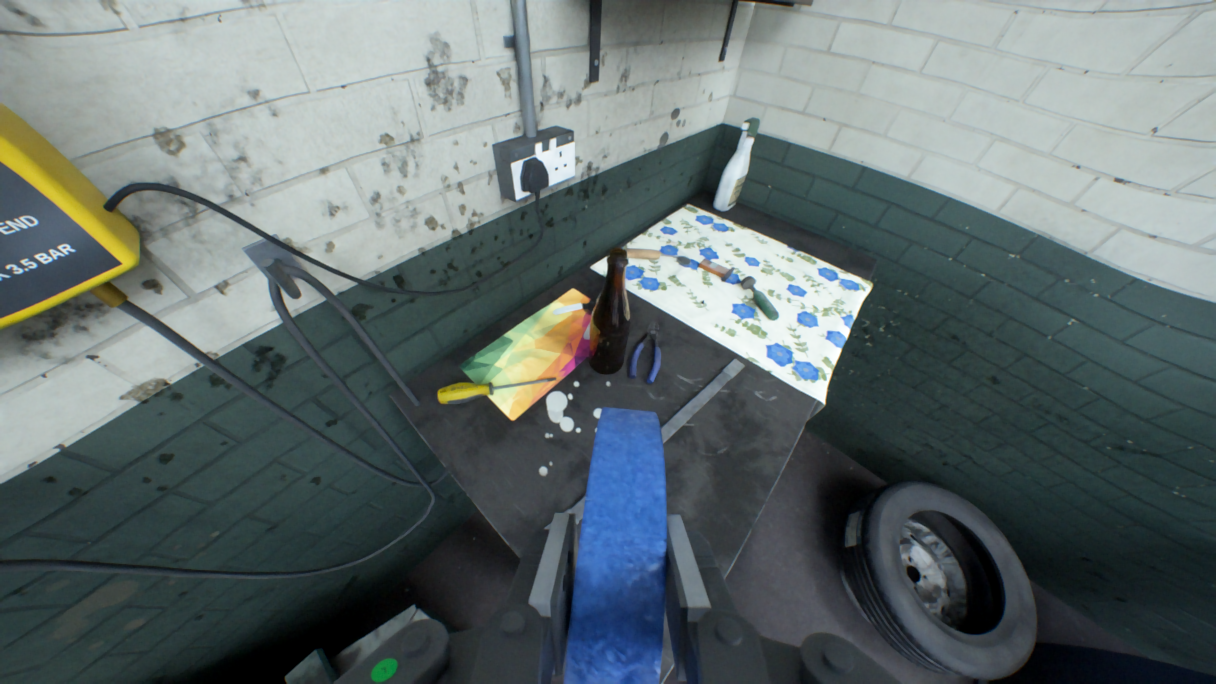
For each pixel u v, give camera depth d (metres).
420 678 0.051
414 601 1.068
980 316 0.813
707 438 0.544
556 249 0.755
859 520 1.023
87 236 0.192
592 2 0.463
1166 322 0.542
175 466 0.382
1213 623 0.736
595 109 0.603
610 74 0.580
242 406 0.417
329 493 0.629
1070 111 0.505
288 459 0.517
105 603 0.377
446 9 0.346
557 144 0.530
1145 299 0.550
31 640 0.329
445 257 0.545
